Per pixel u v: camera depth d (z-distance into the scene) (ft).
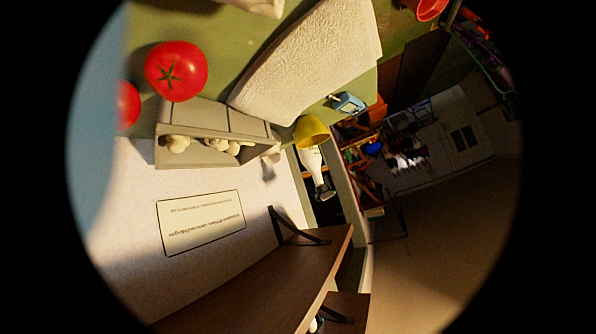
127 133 0.535
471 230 2.796
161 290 0.417
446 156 8.445
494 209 2.704
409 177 10.229
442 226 4.037
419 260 3.172
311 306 0.425
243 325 0.354
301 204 1.901
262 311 0.434
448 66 4.942
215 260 0.753
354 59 0.554
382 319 1.900
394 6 2.133
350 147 5.614
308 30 0.389
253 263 0.968
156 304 0.358
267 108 0.735
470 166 7.116
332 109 1.174
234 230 0.980
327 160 5.074
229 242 0.903
